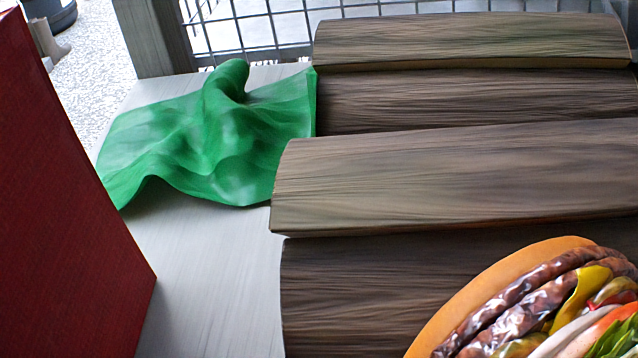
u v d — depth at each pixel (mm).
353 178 278
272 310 326
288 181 285
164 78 590
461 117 379
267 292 337
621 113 353
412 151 286
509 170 261
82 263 270
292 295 271
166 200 422
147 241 388
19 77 231
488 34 388
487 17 400
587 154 258
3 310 197
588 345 148
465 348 167
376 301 264
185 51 622
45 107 253
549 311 161
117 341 291
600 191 242
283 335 272
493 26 391
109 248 301
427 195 261
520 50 376
